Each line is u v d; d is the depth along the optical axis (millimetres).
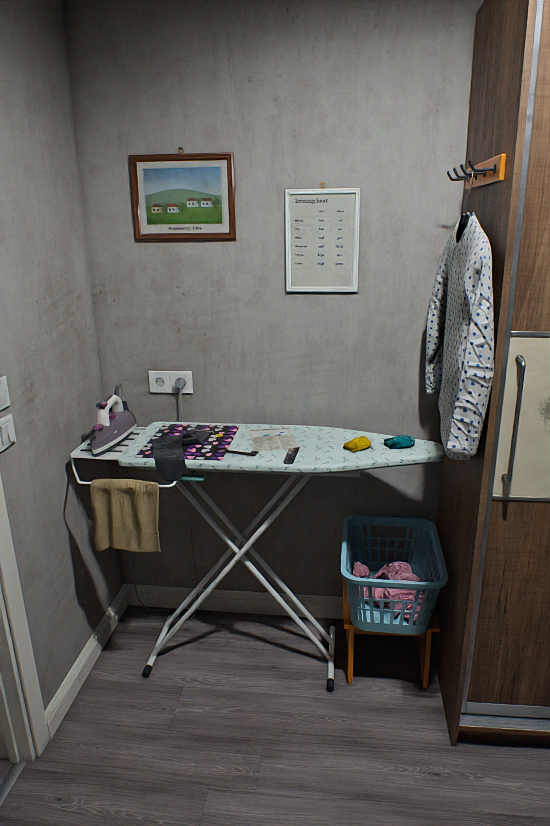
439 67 1785
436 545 2049
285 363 2136
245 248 2024
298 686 2080
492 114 1500
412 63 1790
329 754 1806
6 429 1583
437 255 1960
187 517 2384
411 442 1913
